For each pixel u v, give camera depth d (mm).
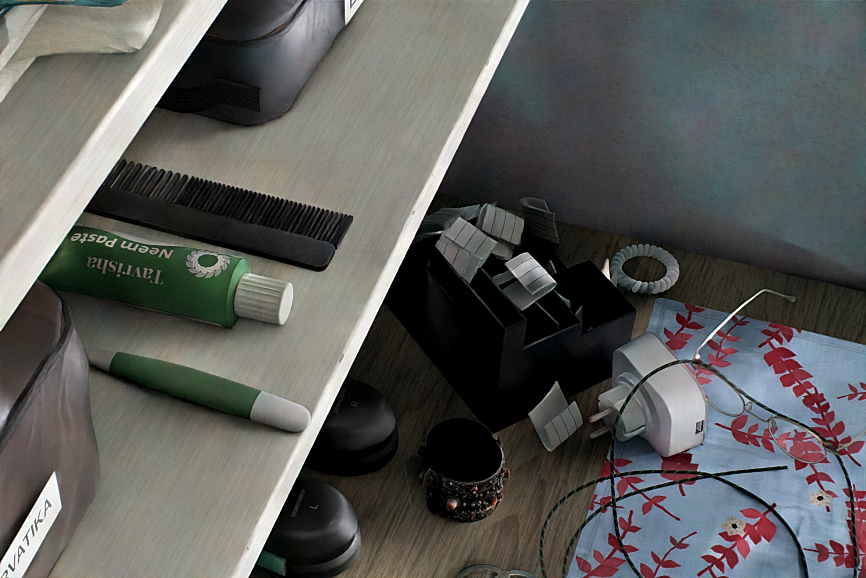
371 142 945
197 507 774
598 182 1482
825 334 1425
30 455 684
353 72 985
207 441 800
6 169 501
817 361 1403
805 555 1271
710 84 1381
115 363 821
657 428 1309
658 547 1275
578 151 1466
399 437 1343
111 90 526
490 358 1296
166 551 758
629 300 1448
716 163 1431
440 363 1377
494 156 1498
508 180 1511
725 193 1448
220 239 885
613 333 1345
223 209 901
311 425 811
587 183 1486
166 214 897
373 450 1301
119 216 897
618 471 1322
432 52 999
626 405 1304
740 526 1289
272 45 910
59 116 518
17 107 520
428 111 963
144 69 535
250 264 879
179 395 812
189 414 811
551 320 1330
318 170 928
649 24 1362
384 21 1018
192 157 934
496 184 1518
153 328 848
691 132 1418
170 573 750
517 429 1350
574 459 1331
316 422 818
